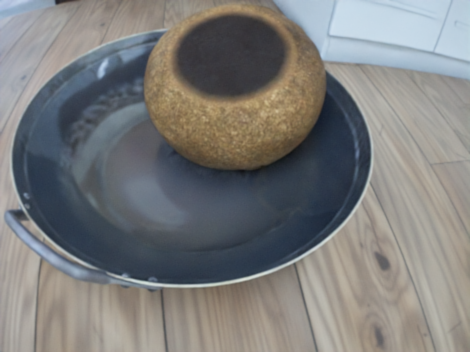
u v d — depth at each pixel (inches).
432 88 23.83
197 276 9.14
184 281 8.45
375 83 22.63
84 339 9.29
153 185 14.33
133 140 16.16
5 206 12.59
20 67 21.25
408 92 22.51
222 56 12.77
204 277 8.98
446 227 13.82
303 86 12.31
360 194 10.36
